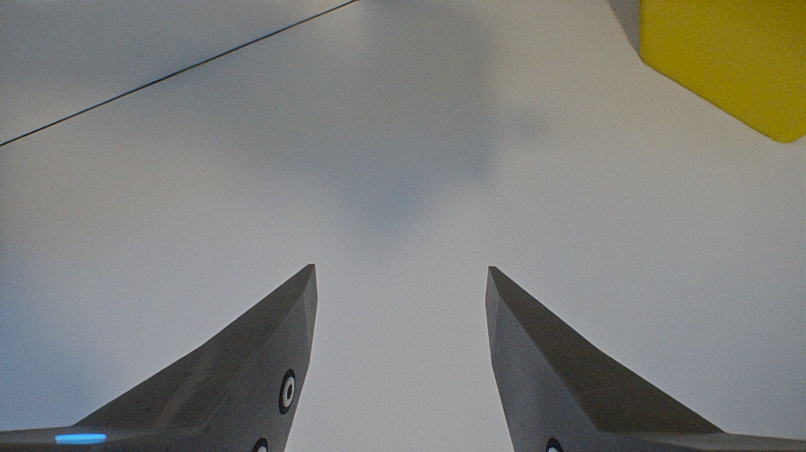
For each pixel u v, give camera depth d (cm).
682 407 7.6
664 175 36.7
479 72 42.6
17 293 30.6
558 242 33.4
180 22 39.4
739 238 33.8
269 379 9.5
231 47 43.3
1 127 36.4
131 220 33.7
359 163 36.8
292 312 10.4
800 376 28.7
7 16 32.5
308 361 11.7
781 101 36.0
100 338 29.1
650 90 41.8
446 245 33.1
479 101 40.7
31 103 36.6
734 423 27.2
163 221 33.7
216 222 33.7
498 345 11.3
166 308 30.2
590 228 34.0
